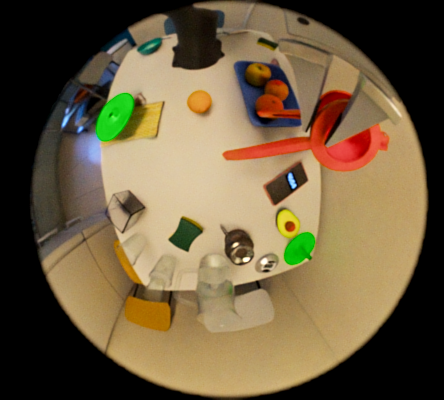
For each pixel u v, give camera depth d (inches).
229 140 12.13
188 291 30.76
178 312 22.48
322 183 15.38
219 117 11.47
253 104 11.44
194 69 9.35
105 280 17.23
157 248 13.47
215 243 14.20
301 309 18.71
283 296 24.75
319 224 16.98
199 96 8.62
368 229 7.49
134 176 11.47
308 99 2.28
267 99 8.98
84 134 26.45
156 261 13.82
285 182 13.37
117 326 10.03
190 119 11.13
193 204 12.99
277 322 17.40
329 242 14.50
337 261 12.27
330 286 12.55
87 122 21.54
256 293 23.36
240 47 8.83
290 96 10.34
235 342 13.95
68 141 22.26
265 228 14.62
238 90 10.92
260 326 17.46
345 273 10.11
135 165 11.25
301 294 20.96
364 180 7.89
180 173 12.18
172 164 11.88
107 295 14.88
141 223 12.61
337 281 11.29
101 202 36.03
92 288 10.95
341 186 11.74
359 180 8.65
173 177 12.16
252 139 12.37
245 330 17.04
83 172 31.01
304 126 3.39
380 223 5.74
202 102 9.04
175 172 12.09
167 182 12.18
